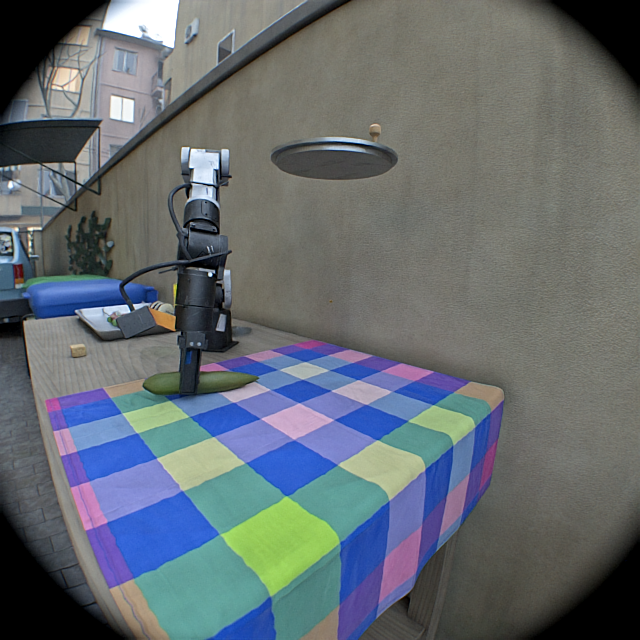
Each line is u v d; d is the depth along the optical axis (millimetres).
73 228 3645
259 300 1079
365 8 678
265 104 953
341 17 726
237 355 728
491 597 623
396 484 319
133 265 1994
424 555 401
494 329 584
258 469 338
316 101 814
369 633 616
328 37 761
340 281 826
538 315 531
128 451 353
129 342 807
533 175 510
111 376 576
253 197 1041
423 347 687
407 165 665
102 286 1414
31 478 1332
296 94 860
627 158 414
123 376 580
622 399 454
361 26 693
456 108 580
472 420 457
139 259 1898
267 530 257
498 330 580
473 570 650
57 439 361
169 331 927
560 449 523
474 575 649
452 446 404
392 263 716
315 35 789
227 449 371
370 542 287
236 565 221
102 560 210
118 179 2096
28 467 1406
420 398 522
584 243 472
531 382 549
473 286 602
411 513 343
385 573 327
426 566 610
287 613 217
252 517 271
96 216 2662
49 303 1236
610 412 467
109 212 2326
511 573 592
